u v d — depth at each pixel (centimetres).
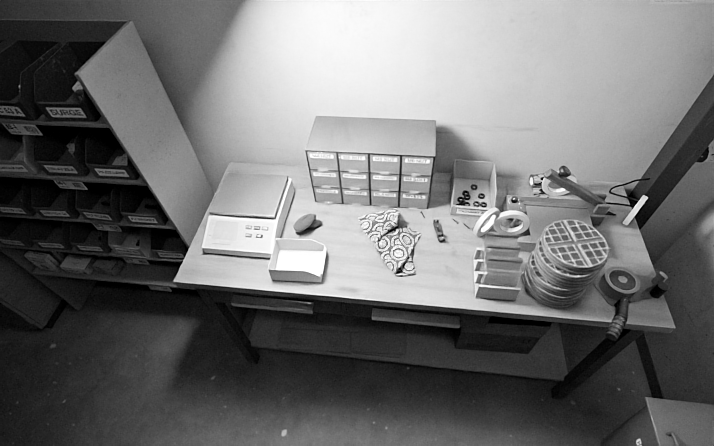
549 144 153.5
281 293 137.8
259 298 148.8
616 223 147.3
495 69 133.0
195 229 169.7
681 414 143.4
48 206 165.2
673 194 164.8
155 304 239.4
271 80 147.3
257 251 142.6
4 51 124.1
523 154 158.8
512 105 142.6
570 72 130.6
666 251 192.8
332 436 190.7
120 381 212.0
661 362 190.4
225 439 192.3
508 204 147.8
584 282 115.6
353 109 152.6
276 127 164.3
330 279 138.8
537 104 141.0
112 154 146.5
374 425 192.7
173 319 232.7
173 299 240.9
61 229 190.5
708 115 125.4
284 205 152.0
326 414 196.9
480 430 189.1
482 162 156.5
